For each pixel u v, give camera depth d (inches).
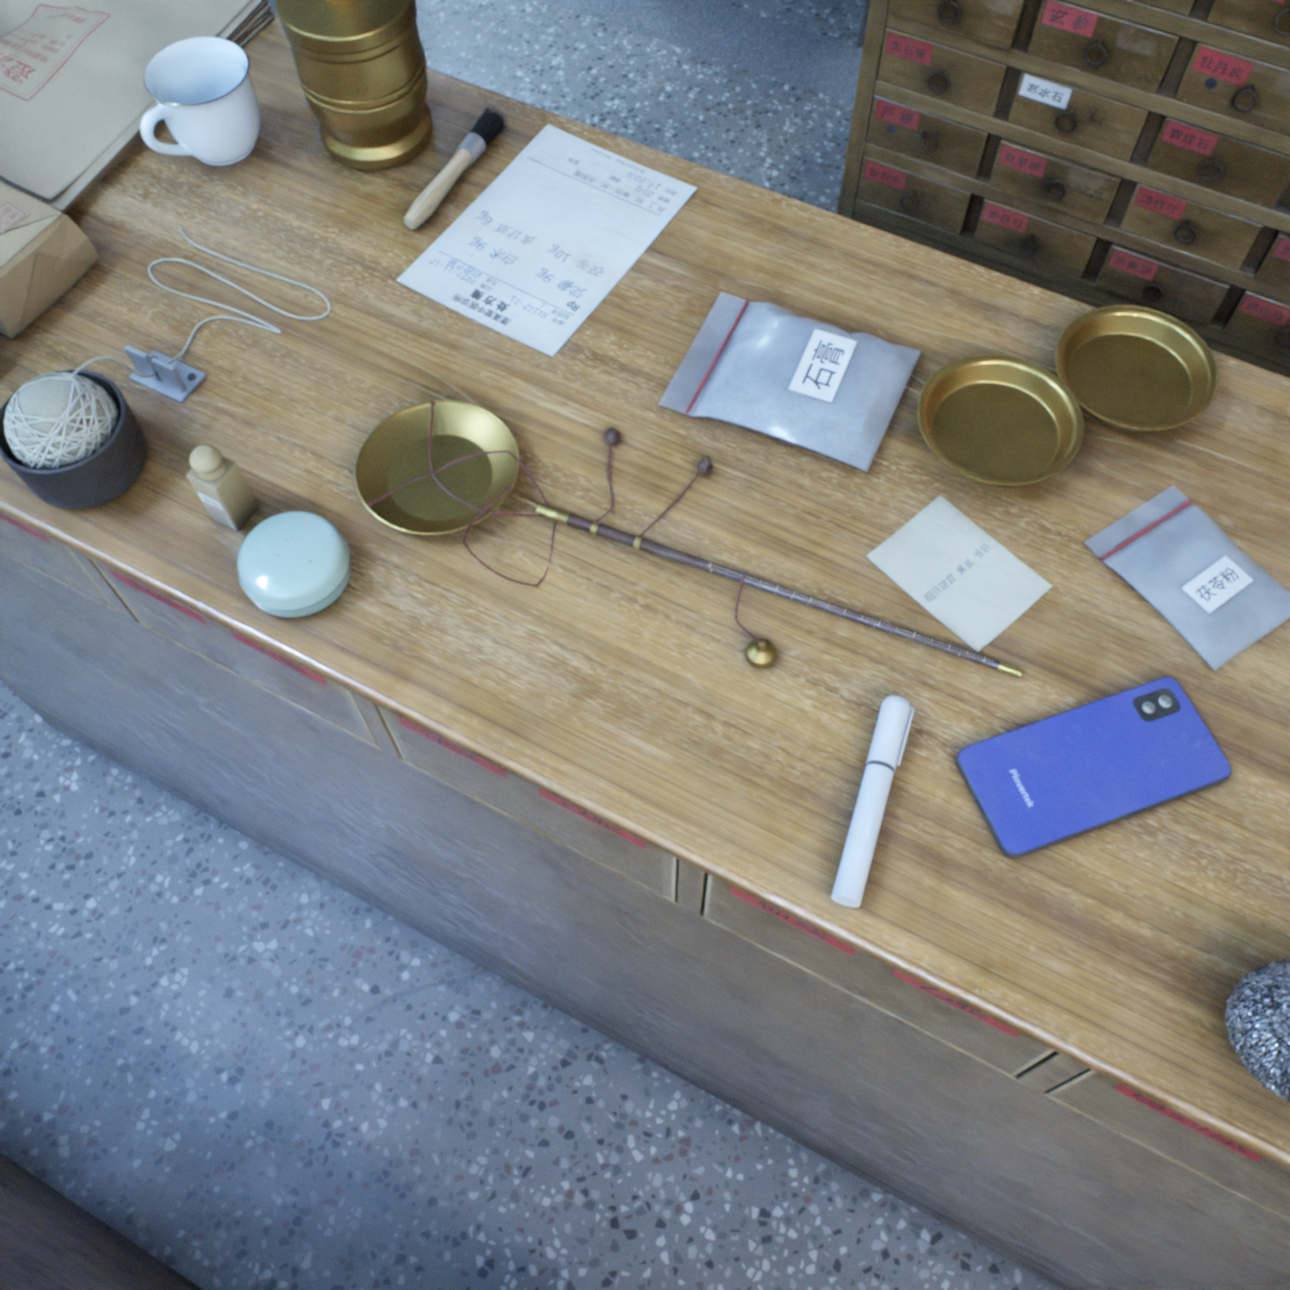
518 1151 57.82
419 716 30.73
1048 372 34.52
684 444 34.53
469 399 35.40
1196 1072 26.44
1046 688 30.80
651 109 91.70
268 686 36.57
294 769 44.53
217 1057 60.03
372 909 63.39
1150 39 59.60
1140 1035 26.83
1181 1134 28.49
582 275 37.59
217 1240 56.21
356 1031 60.52
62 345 36.61
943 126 69.25
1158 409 34.70
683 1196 56.80
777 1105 52.09
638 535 33.13
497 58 94.71
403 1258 55.75
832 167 88.51
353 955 62.29
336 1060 59.88
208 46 39.03
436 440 34.60
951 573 32.41
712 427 34.80
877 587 32.25
